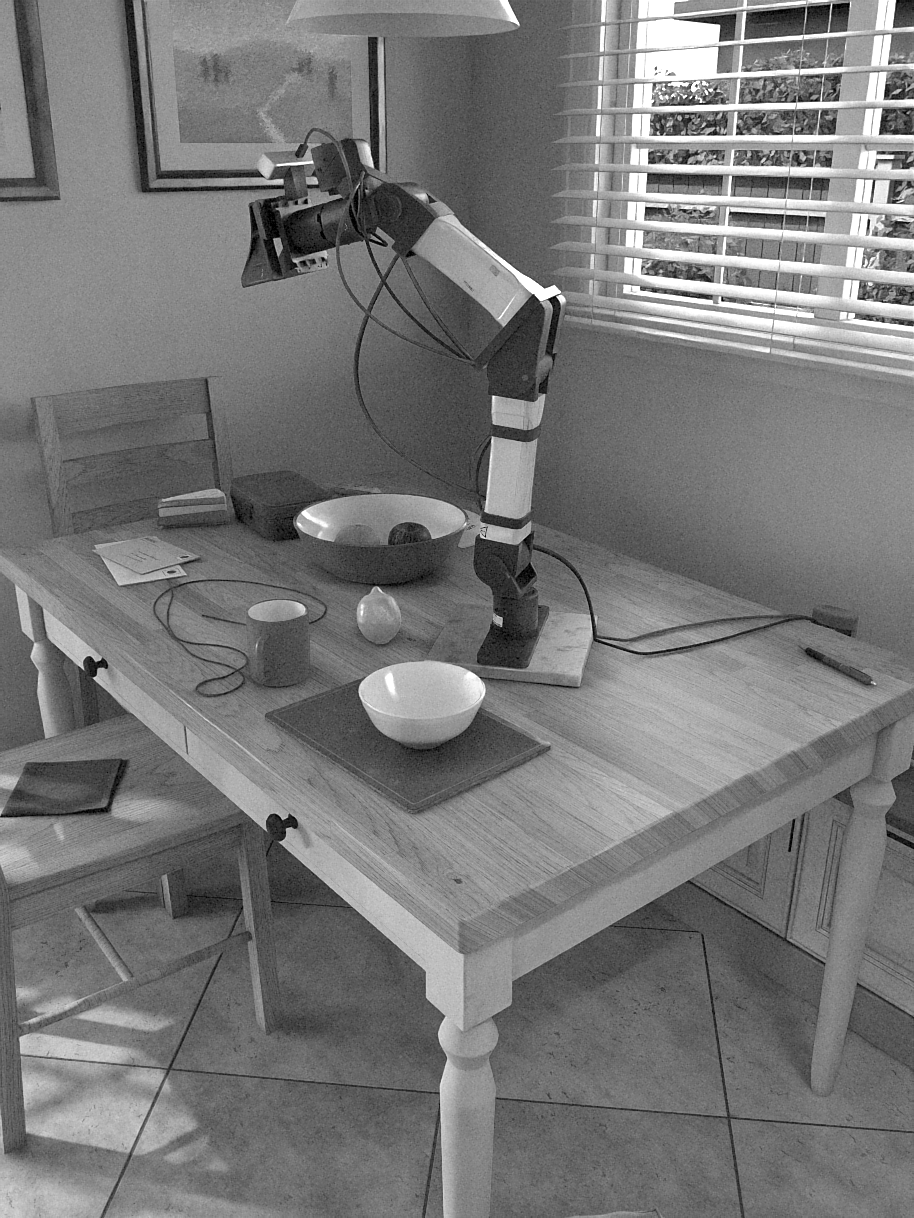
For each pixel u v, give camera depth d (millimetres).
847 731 1375
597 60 2405
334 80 2503
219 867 2362
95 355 2360
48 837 1664
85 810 1726
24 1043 1891
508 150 2698
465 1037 1125
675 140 2184
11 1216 1580
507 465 1450
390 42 2571
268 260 1459
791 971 2001
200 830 1697
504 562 1487
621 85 2441
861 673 1476
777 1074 1834
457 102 2735
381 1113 1757
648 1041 1903
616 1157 1682
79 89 2178
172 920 2198
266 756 1290
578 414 2727
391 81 2604
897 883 1785
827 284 2170
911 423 2053
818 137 1970
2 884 1534
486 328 2917
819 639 1603
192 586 1789
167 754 1897
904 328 2089
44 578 1820
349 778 1245
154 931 2167
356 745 1302
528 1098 1788
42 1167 1659
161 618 1667
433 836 1141
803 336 2053
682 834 1205
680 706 1409
